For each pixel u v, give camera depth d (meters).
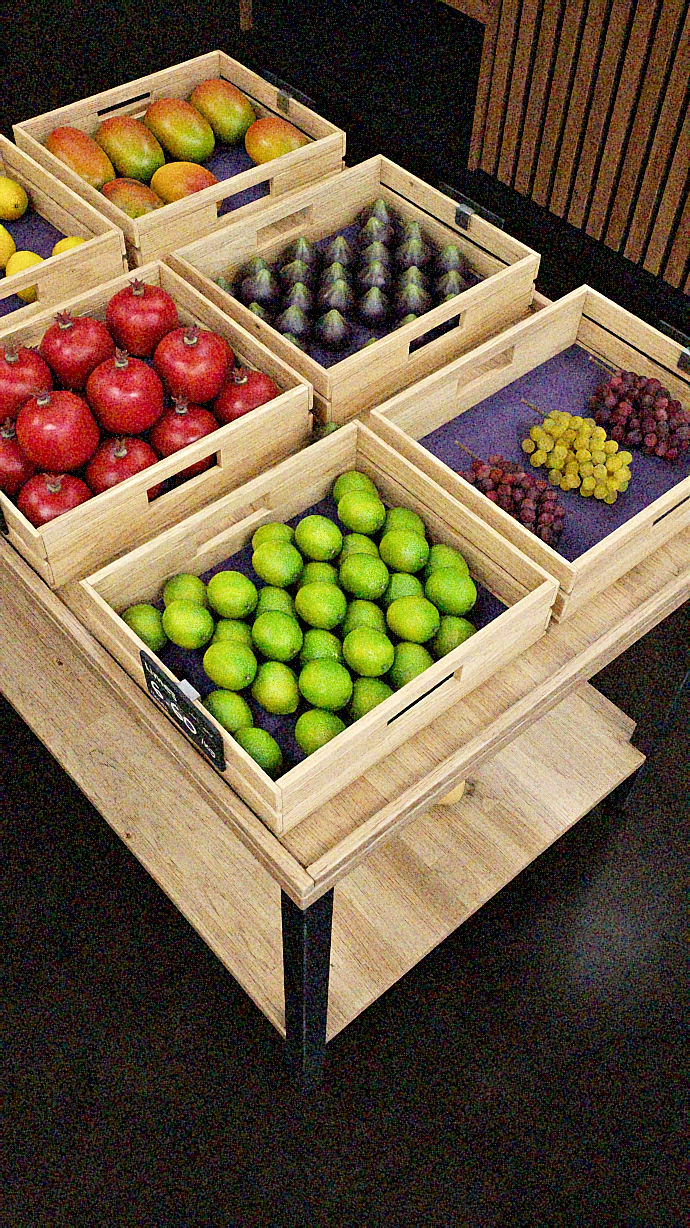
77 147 1.616
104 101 1.690
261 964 1.593
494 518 1.205
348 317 1.515
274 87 1.711
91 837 1.921
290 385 1.335
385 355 1.371
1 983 1.767
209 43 3.597
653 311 2.828
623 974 1.801
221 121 1.720
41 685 1.867
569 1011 1.763
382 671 1.113
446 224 1.581
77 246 1.457
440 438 1.378
